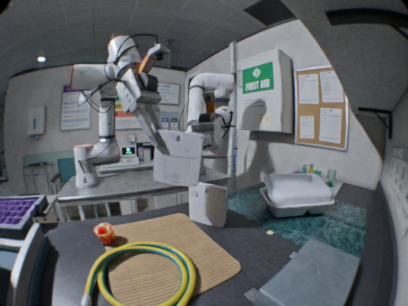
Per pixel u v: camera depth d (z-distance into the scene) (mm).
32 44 833
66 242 227
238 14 1519
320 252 191
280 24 850
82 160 616
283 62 825
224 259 263
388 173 331
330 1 66
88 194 571
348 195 509
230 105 1472
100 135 701
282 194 392
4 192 1288
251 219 414
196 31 2045
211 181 888
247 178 1404
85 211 1703
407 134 148
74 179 734
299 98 893
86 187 639
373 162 519
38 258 122
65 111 1375
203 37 2246
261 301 141
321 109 772
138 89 279
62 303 84
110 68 334
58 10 603
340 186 613
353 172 638
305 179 448
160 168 319
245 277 216
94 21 1232
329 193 377
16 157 965
